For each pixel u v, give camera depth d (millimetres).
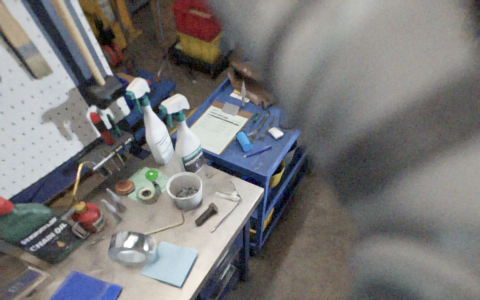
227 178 950
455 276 113
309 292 1627
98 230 829
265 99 1283
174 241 813
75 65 712
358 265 161
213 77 2876
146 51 3192
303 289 1638
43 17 636
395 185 135
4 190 691
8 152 666
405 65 124
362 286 161
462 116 122
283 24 160
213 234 822
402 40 124
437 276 118
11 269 742
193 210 876
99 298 704
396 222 142
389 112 127
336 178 164
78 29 695
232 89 1338
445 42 126
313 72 145
